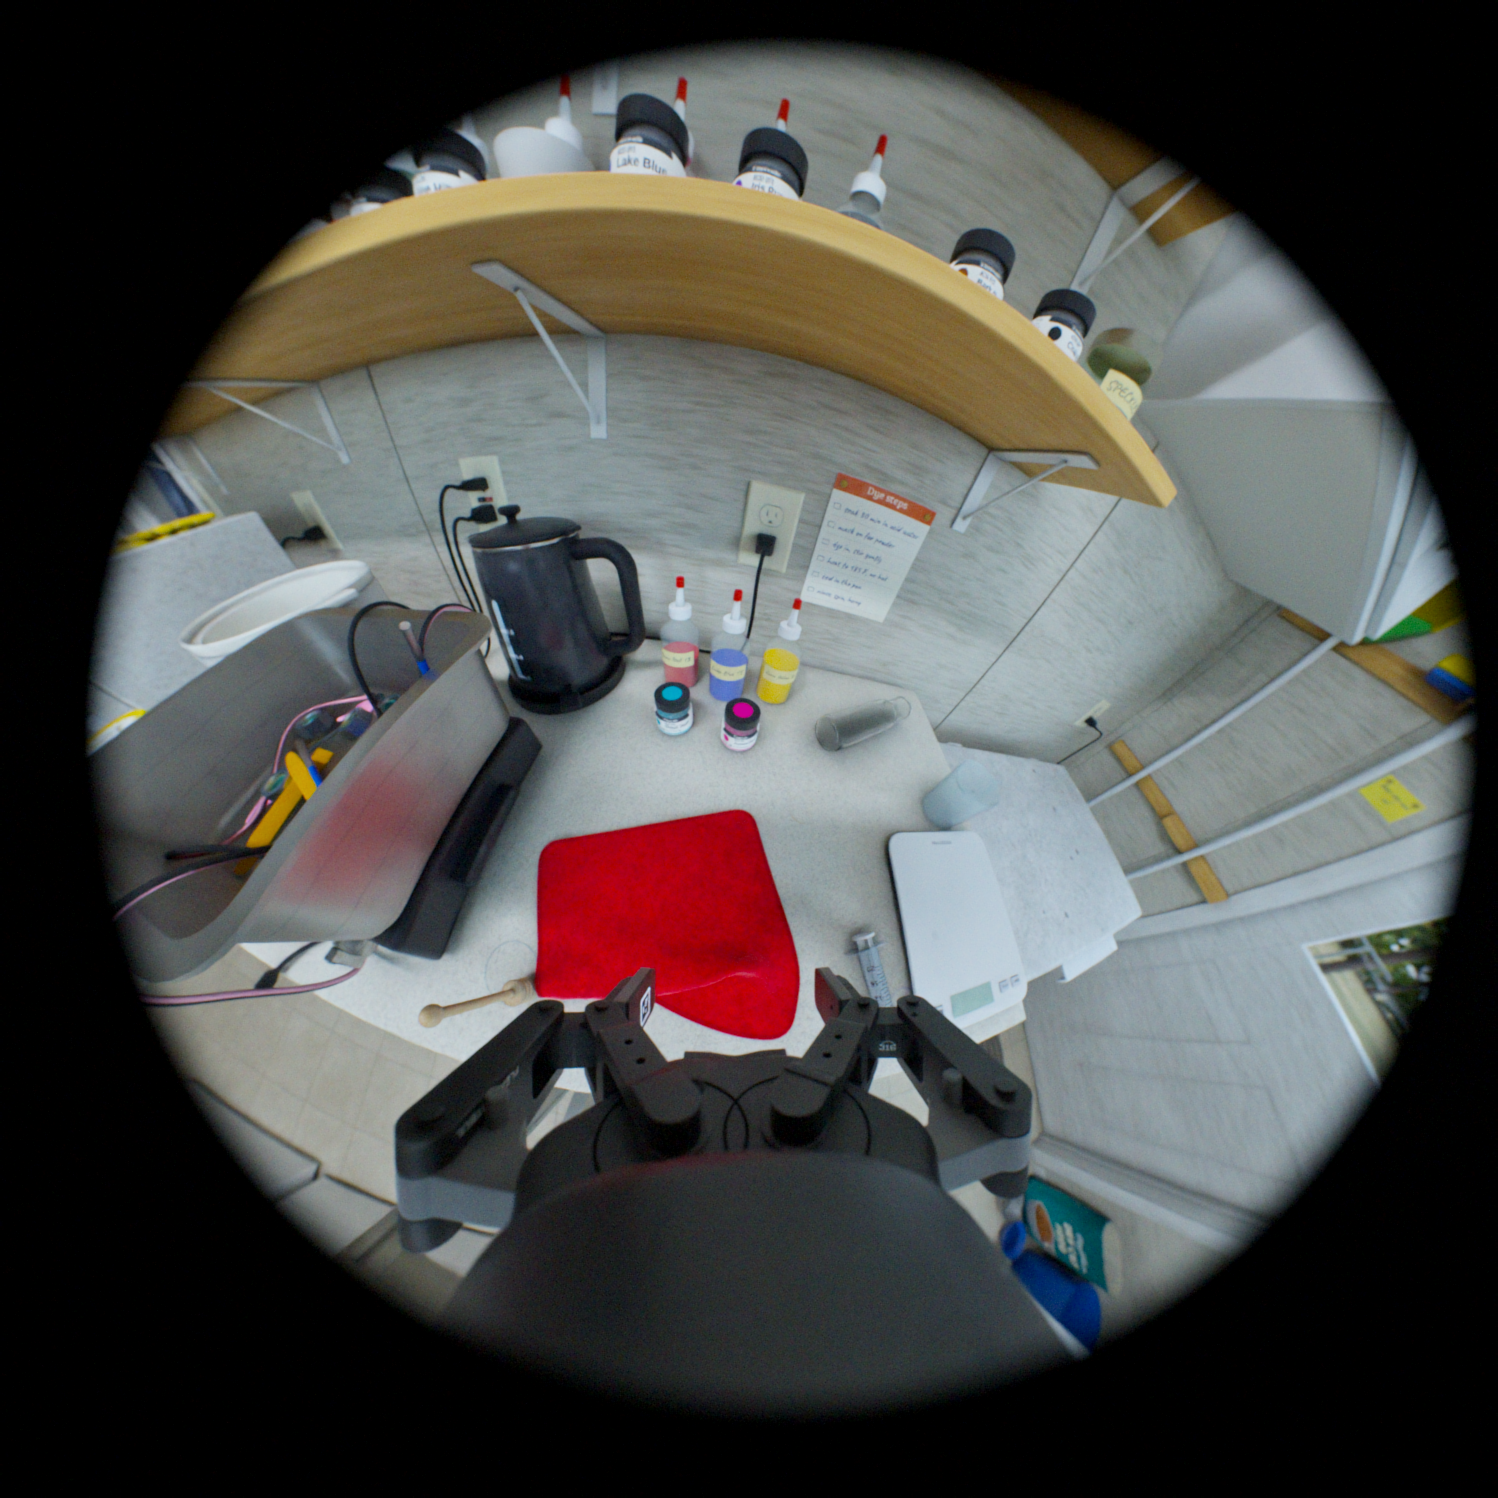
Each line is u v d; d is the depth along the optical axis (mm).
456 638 152
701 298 100
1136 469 105
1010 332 70
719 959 191
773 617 457
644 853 241
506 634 230
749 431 245
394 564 276
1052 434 136
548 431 210
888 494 299
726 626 321
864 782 367
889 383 181
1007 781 526
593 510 300
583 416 207
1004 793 498
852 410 224
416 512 227
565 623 259
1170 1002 343
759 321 125
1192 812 425
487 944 147
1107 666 490
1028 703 608
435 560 293
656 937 193
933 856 292
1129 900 374
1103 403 82
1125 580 326
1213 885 319
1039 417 125
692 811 285
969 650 495
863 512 321
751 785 324
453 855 145
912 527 331
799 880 264
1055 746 769
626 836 246
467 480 207
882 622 460
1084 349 117
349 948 74
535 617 230
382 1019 76
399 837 96
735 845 270
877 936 239
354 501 176
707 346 170
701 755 334
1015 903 337
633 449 248
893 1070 156
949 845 307
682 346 167
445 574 317
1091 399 83
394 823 93
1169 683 507
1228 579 252
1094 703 596
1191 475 156
